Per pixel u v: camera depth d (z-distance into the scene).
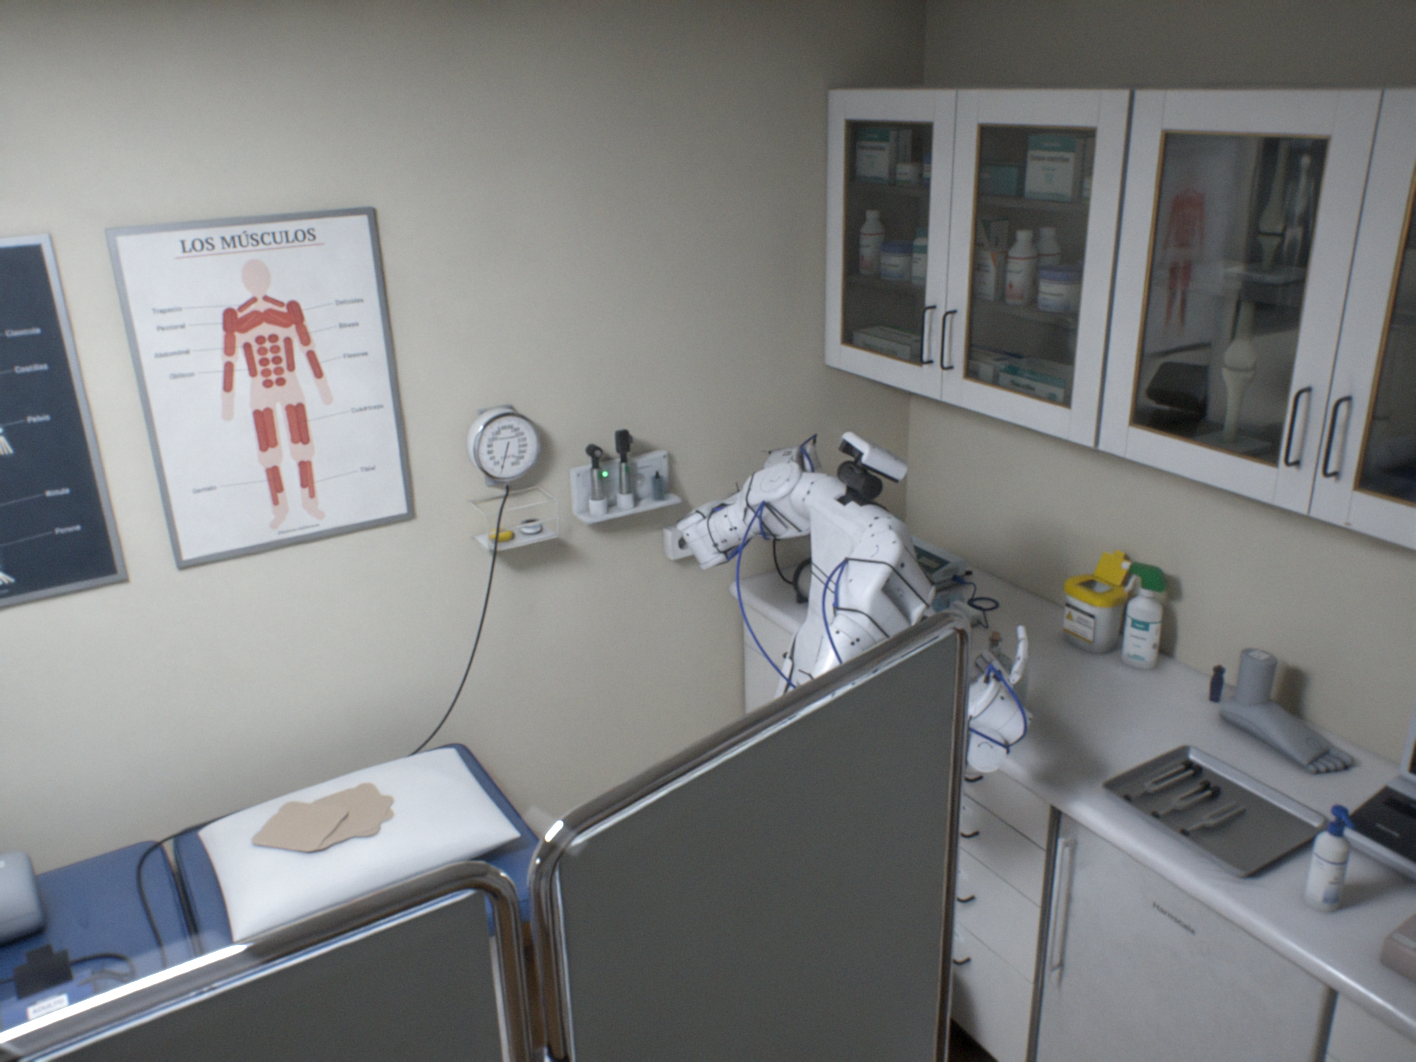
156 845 2.404
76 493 2.197
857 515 2.183
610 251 2.642
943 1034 1.468
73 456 2.176
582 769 3.048
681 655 3.108
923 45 2.925
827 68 2.798
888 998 1.355
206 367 2.251
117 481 2.245
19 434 2.118
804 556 3.234
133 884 2.295
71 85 2.015
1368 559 2.213
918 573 2.047
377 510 2.519
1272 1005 1.911
